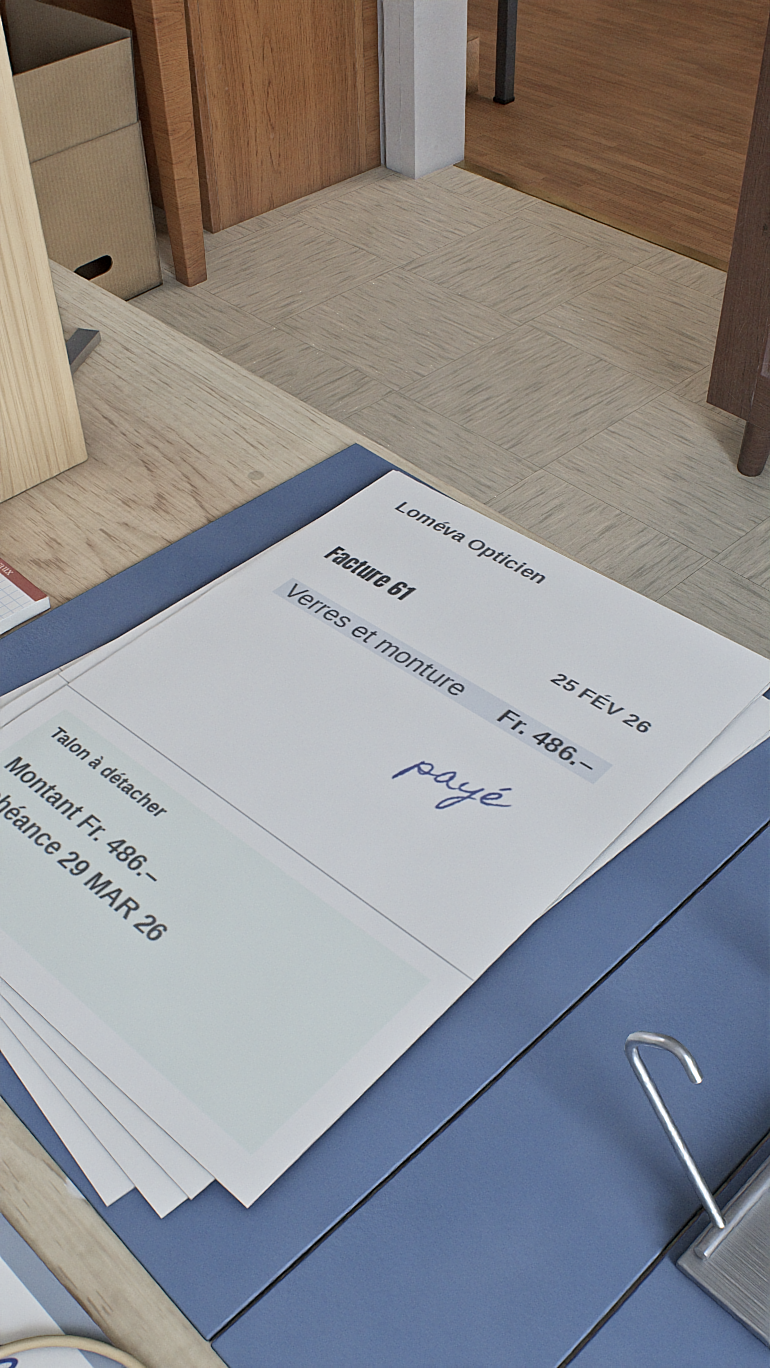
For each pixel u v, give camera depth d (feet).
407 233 8.148
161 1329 1.167
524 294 7.555
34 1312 1.166
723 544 5.866
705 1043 1.355
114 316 2.494
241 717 1.693
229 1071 1.331
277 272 7.808
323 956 1.429
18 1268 1.195
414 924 1.457
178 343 2.415
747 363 5.689
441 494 2.030
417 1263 1.198
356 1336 1.152
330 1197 1.245
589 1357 1.135
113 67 6.735
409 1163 1.268
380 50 8.412
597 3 11.356
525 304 7.470
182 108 7.016
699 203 8.397
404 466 2.118
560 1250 1.204
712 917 1.468
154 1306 1.182
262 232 8.199
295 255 7.962
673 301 7.469
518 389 6.821
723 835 1.552
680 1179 1.250
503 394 6.789
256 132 8.031
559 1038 1.363
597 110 9.559
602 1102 1.310
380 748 1.649
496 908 1.471
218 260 7.937
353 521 1.985
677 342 7.139
